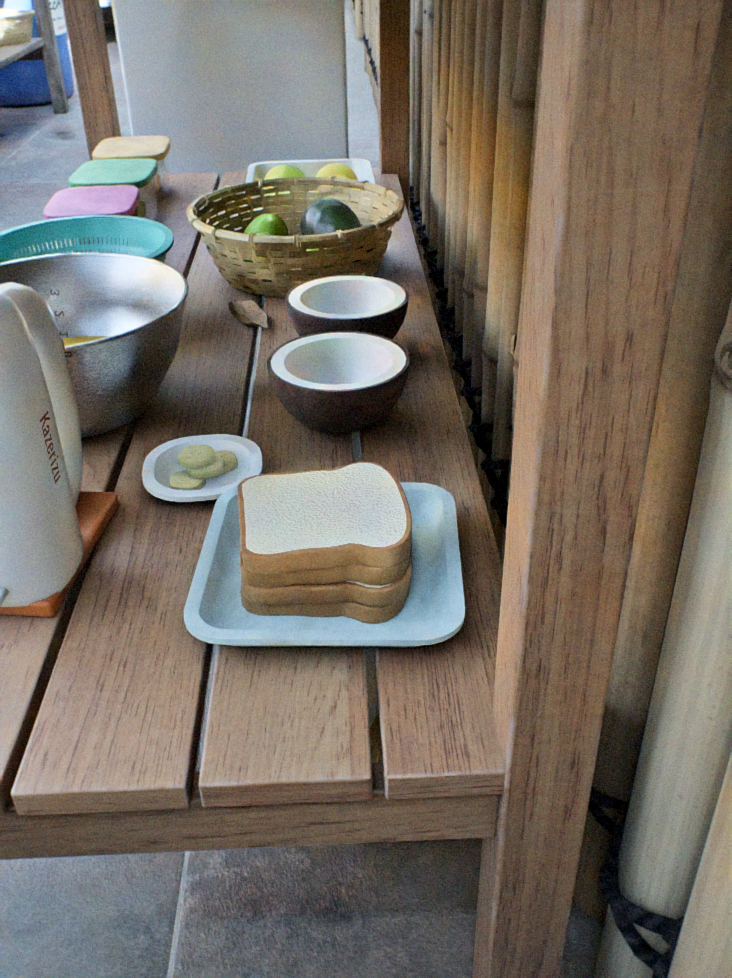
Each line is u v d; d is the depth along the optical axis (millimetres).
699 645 415
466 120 1056
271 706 501
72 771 467
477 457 1102
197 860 732
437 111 1336
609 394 346
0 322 489
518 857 495
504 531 891
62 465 560
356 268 994
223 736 484
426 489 641
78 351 664
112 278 831
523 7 720
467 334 1117
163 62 1443
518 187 782
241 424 778
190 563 609
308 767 466
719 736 428
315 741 480
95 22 1297
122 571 603
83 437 740
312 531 540
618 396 347
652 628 501
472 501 664
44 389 533
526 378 370
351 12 5492
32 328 578
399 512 555
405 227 1200
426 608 560
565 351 336
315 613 553
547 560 388
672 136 297
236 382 832
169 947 672
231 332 926
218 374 846
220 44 1432
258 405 794
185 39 1427
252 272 1028
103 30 1331
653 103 291
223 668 526
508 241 819
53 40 3110
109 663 532
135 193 1105
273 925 685
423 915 689
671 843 480
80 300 839
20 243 981
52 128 3037
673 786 462
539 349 344
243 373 847
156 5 1400
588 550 386
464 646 537
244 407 808
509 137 832
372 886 710
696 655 419
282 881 715
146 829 483
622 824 557
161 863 730
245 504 566
